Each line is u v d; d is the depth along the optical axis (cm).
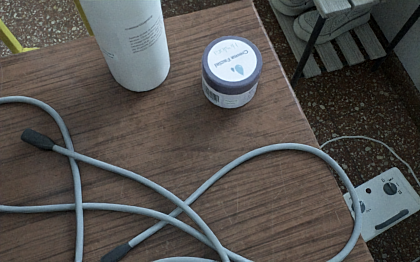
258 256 33.3
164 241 33.7
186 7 146.2
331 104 130.5
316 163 37.0
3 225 34.0
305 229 34.4
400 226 114.2
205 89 38.3
